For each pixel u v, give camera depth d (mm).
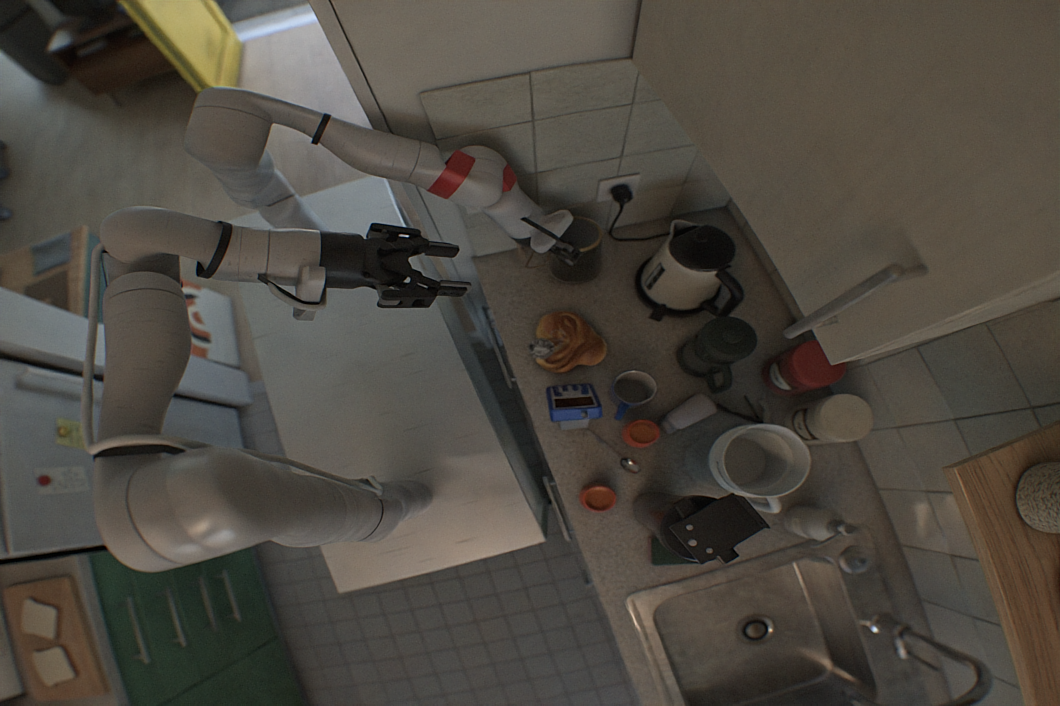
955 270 282
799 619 996
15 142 2672
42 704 833
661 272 954
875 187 322
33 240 2360
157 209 429
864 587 863
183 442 331
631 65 626
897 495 864
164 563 290
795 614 1001
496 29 528
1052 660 363
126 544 276
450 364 1077
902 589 856
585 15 530
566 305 1094
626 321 1076
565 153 813
